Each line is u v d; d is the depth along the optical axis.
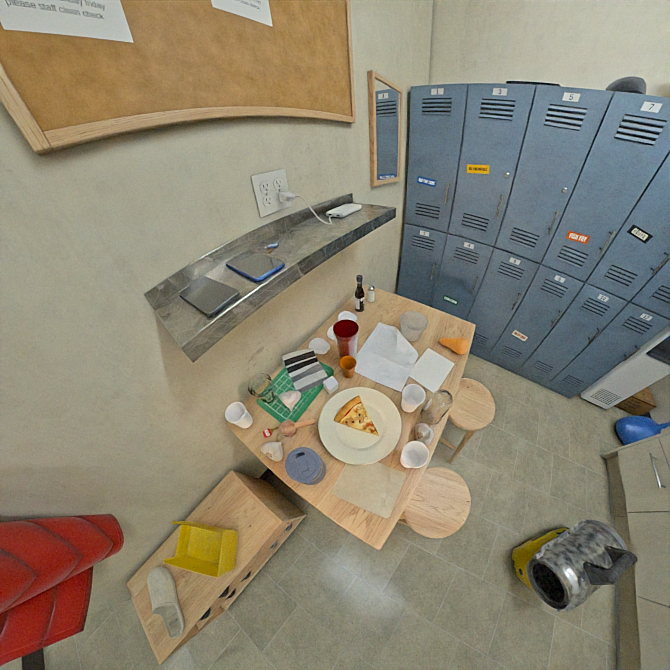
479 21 0.482
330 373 0.758
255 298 0.362
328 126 0.509
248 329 0.620
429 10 0.515
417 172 1.012
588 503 0.660
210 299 0.332
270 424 0.632
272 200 0.493
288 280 0.414
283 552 0.777
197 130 0.268
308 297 0.812
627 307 0.630
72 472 0.243
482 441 1.118
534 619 0.392
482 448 1.086
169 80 0.179
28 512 0.165
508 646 0.350
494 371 1.479
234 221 0.441
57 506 0.213
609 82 0.366
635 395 0.863
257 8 0.185
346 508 0.446
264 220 0.511
